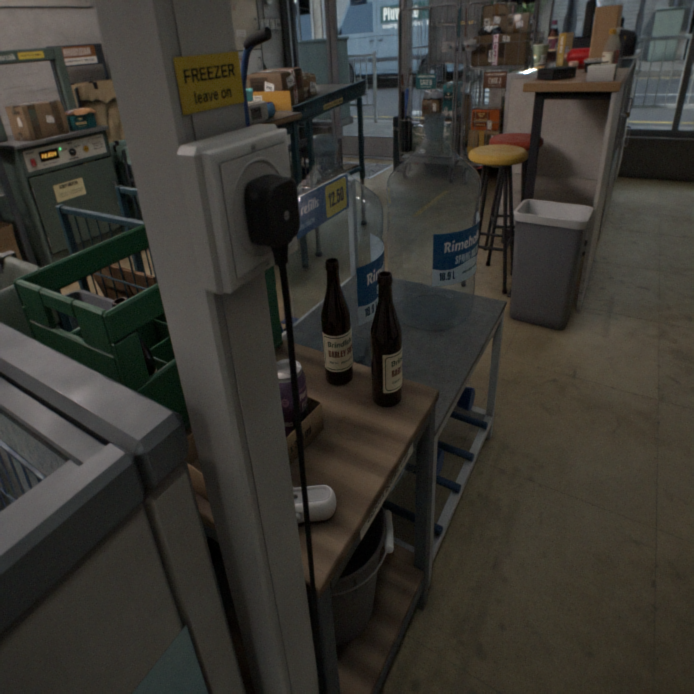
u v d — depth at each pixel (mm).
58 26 3384
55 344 827
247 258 339
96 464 352
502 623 1123
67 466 368
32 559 303
